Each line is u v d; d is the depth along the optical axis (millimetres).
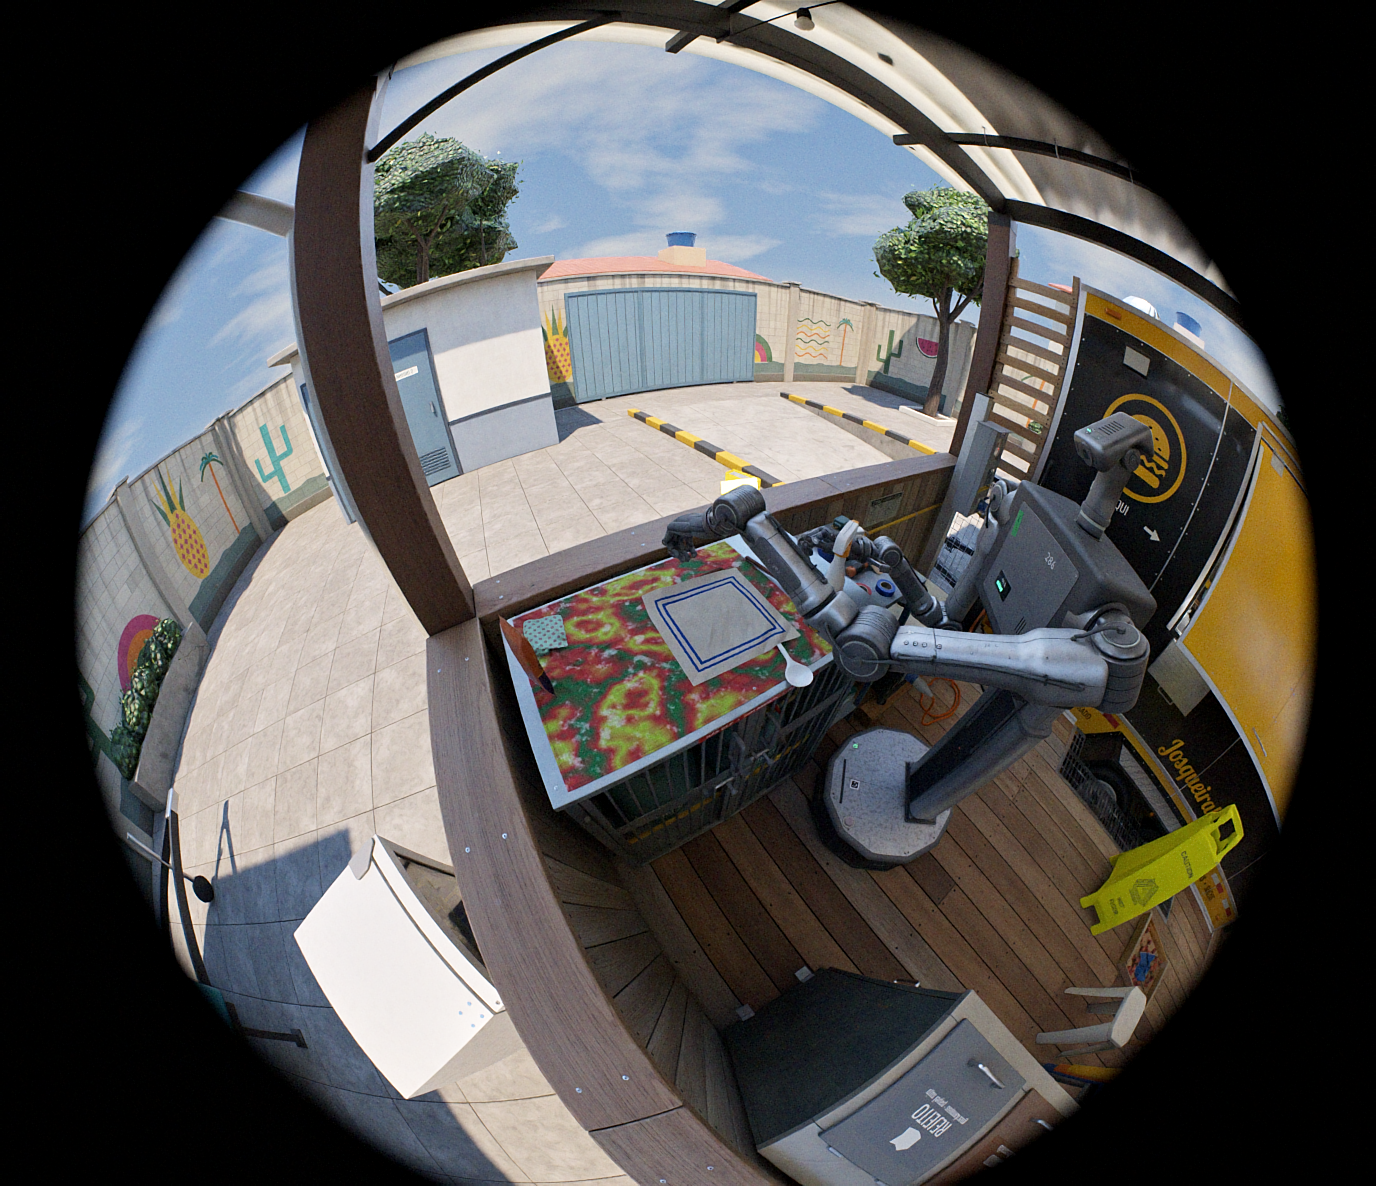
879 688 1589
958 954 821
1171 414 500
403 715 1666
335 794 1238
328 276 215
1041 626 453
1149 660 968
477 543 2918
